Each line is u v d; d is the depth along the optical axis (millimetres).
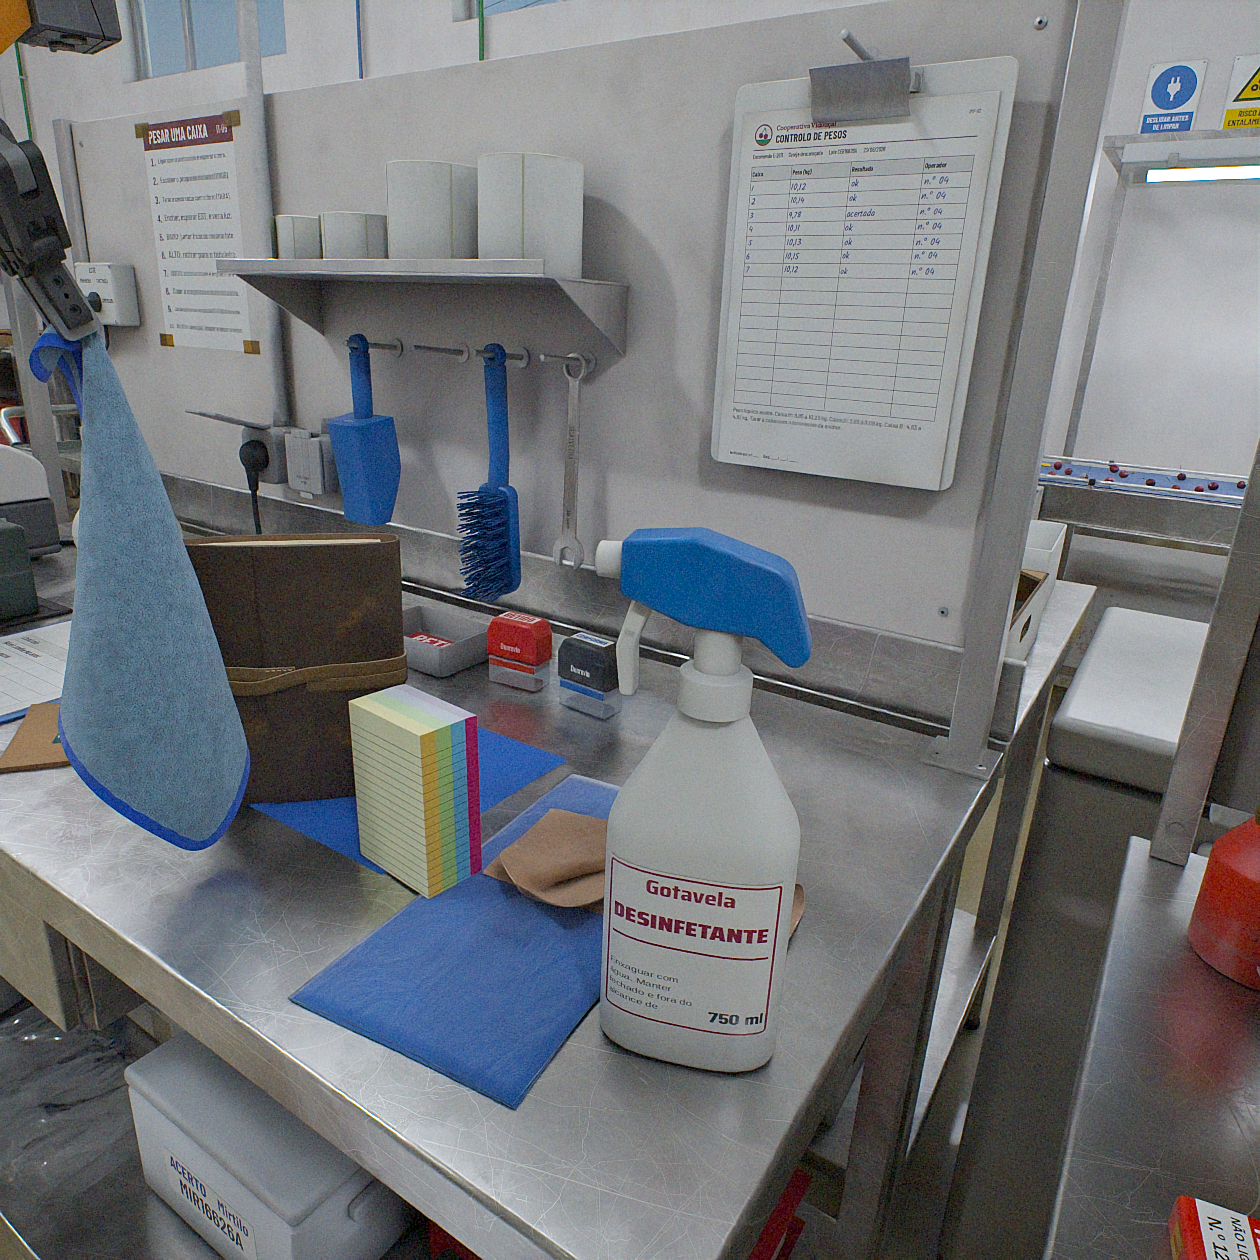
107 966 548
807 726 849
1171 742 877
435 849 563
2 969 706
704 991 433
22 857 595
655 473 915
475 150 939
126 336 1389
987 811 2400
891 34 695
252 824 646
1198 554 2928
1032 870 979
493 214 806
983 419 728
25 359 1431
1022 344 688
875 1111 909
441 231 866
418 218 861
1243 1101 446
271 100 1087
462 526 974
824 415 776
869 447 761
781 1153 409
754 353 797
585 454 958
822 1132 1158
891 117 687
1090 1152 414
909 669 870
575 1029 473
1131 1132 426
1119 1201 391
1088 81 624
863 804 713
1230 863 528
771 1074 450
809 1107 436
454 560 1183
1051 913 975
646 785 419
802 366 776
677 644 1016
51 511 1255
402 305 1051
